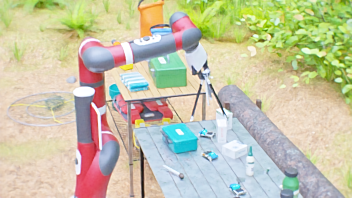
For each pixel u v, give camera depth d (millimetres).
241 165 3269
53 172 4722
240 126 3686
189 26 2739
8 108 5758
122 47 2634
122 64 2645
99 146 2612
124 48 2632
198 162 3299
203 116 4323
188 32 2708
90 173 2723
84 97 2609
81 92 2617
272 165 3267
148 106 4989
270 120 5025
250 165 3147
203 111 4309
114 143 2756
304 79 5323
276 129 4846
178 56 4450
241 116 5160
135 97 4130
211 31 6856
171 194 3016
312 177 4180
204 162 3298
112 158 2723
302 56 5740
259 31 6826
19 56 6746
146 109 5007
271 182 3114
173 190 3049
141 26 5023
